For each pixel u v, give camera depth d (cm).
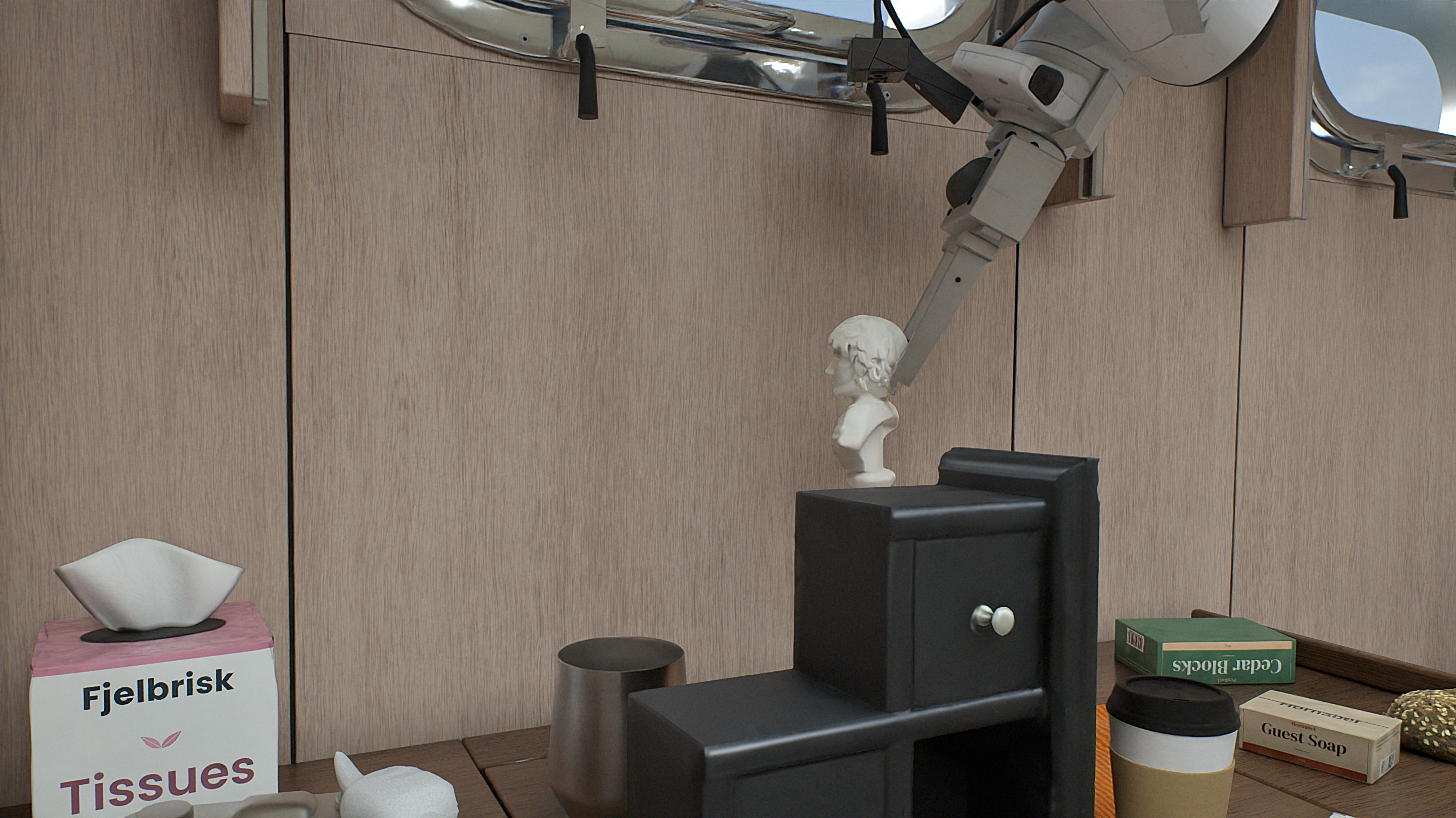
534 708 78.5
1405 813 64.6
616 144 79.2
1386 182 121.4
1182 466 109.2
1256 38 63.8
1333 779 69.9
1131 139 103.4
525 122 75.9
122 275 65.0
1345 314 120.2
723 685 51.9
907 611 47.8
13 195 62.2
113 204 64.5
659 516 82.4
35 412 63.3
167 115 65.6
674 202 81.6
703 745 43.3
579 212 78.1
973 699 49.9
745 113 84.0
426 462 74.0
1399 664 88.4
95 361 64.5
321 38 69.5
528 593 77.8
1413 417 127.2
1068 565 50.8
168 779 53.5
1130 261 104.2
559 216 77.4
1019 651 51.4
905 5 101.9
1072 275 100.8
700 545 84.1
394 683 73.7
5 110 61.8
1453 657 133.8
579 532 79.4
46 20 62.5
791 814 45.4
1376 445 124.1
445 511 74.7
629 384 80.6
